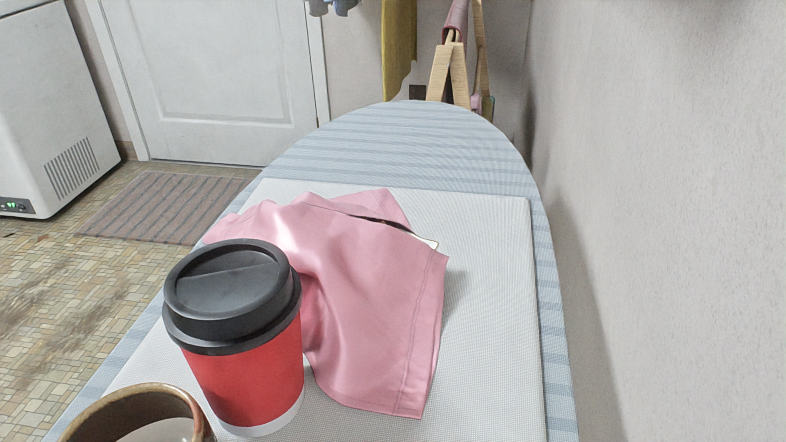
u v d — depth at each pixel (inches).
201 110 94.57
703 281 12.36
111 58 91.01
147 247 79.63
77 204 90.10
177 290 12.40
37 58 79.50
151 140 100.16
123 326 66.16
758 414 9.64
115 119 98.86
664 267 14.91
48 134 82.69
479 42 60.34
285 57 85.80
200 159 100.69
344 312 15.44
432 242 19.09
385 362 15.90
